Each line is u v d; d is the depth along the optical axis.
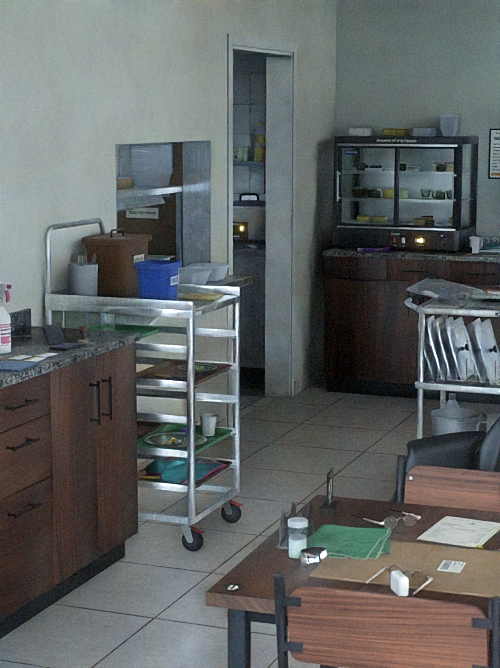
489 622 2.598
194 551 5.579
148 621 4.807
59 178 5.725
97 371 5.074
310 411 8.221
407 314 8.477
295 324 8.649
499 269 8.235
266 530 5.863
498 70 8.738
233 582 2.948
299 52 8.424
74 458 4.945
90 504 5.083
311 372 9.005
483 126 8.822
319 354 9.142
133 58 6.304
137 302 5.460
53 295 5.590
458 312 6.043
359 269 8.503
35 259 5.578
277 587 2.718
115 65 6.140
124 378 5.289
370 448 7.310
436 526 3.345
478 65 8.778
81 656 4.495
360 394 8.724
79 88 5.841
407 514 3.353
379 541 3.183
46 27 5.553
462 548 3.167
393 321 8.515
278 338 8.572
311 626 2.727
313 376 9.049
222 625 4.770
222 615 4.866
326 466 6.934
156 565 5.405
